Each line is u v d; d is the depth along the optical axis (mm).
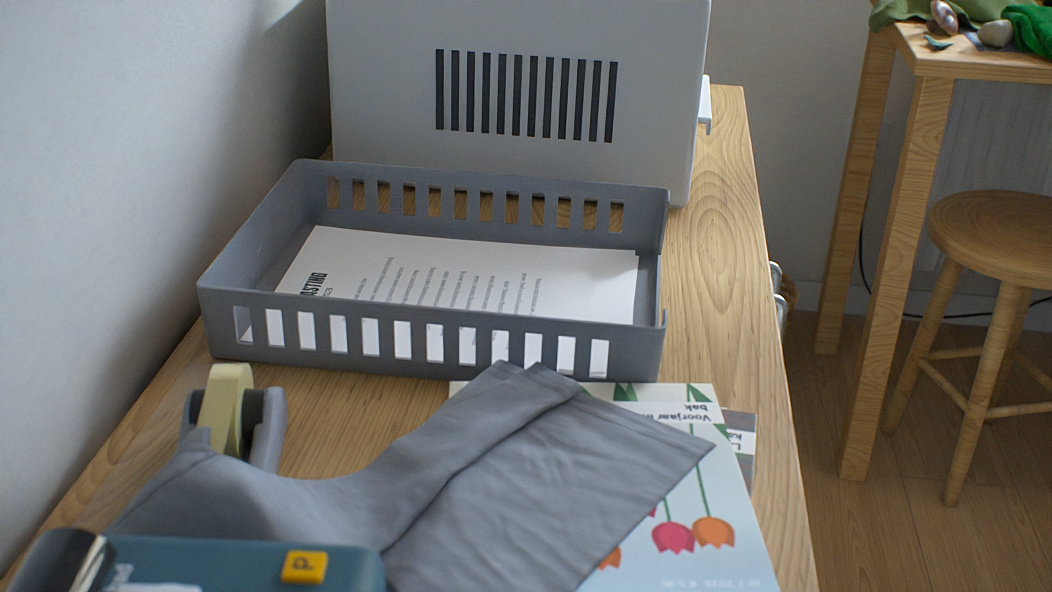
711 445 752
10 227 665
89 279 768
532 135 1102
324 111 1301
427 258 1010
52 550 512
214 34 951
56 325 729
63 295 735
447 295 952
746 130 1343
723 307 962
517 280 980
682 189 1112
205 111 946
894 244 1720
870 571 1739
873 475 1951
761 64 2214
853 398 1871
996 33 1591
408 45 1075
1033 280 1662
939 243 1767
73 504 709
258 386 832
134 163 821
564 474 719
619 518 683
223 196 1005
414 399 824
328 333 834
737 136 1325
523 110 1092
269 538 630
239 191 1045
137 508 631
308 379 842
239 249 909
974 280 2377
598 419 773
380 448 771
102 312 792
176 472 643
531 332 812
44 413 724
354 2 1062
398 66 1086
